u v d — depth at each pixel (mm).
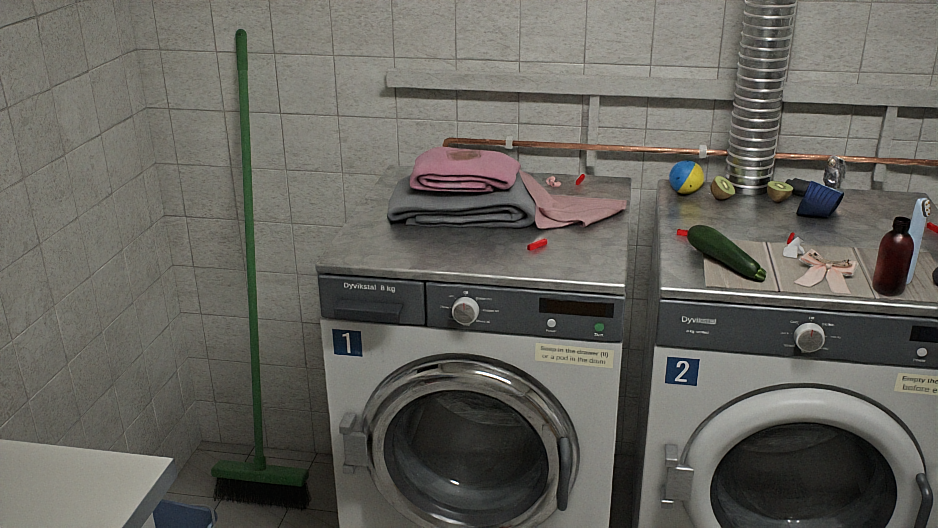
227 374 2738
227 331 2669
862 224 1922
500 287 1735
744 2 2029
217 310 2643
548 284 1712
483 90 2184
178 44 2310
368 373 1875
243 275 2575
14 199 1908
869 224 1922
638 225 2303
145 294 2464
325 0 2195
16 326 1943
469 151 1989
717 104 2136
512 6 2123
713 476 1789
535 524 1911
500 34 2155
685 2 2051
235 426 2820
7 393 1928
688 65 2110
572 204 1989
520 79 2157
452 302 1763
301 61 2272
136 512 1257
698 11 2055
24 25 1902
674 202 2042
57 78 2023
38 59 1955
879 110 2078
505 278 1723
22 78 1907
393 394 1831
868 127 2098
